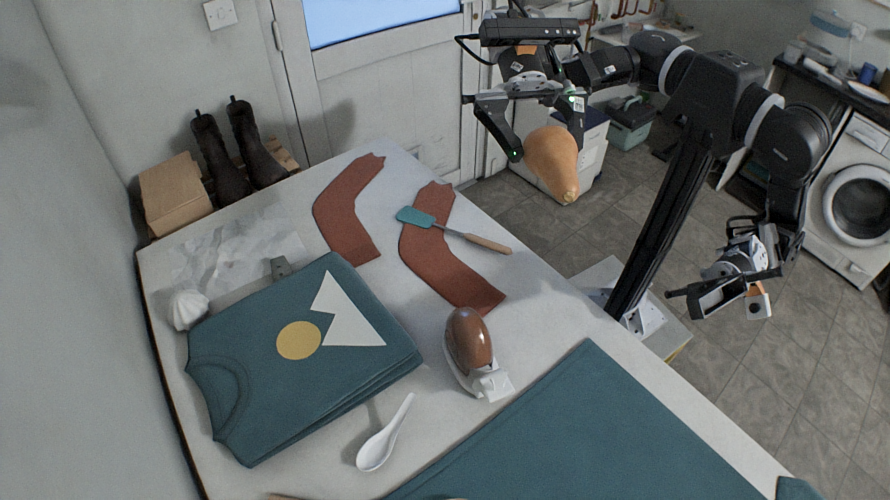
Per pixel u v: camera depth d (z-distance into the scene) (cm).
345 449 56.3
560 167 42.4
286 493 51.2
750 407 129.4
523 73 48.7
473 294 75.5
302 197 96.9
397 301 75.4
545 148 44.5
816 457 110.0
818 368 135.8
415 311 73.8
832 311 155.2
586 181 212.8
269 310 69.7
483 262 81.4
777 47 193.6
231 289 77.7
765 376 137.5
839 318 151.8
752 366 141.5
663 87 66.2
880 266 146.0
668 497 47.9
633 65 67.3
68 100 79.1
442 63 170.3
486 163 223.9
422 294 76.4
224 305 74.9
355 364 62.3
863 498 94.3
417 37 152.9
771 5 184.0
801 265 177.3
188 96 110.3
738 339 151.2
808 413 123.0
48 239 45.7
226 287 78.0
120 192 102.2
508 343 68.6
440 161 207.0
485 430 57.5
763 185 217.3
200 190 98.5
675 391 60.0
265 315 69.0
